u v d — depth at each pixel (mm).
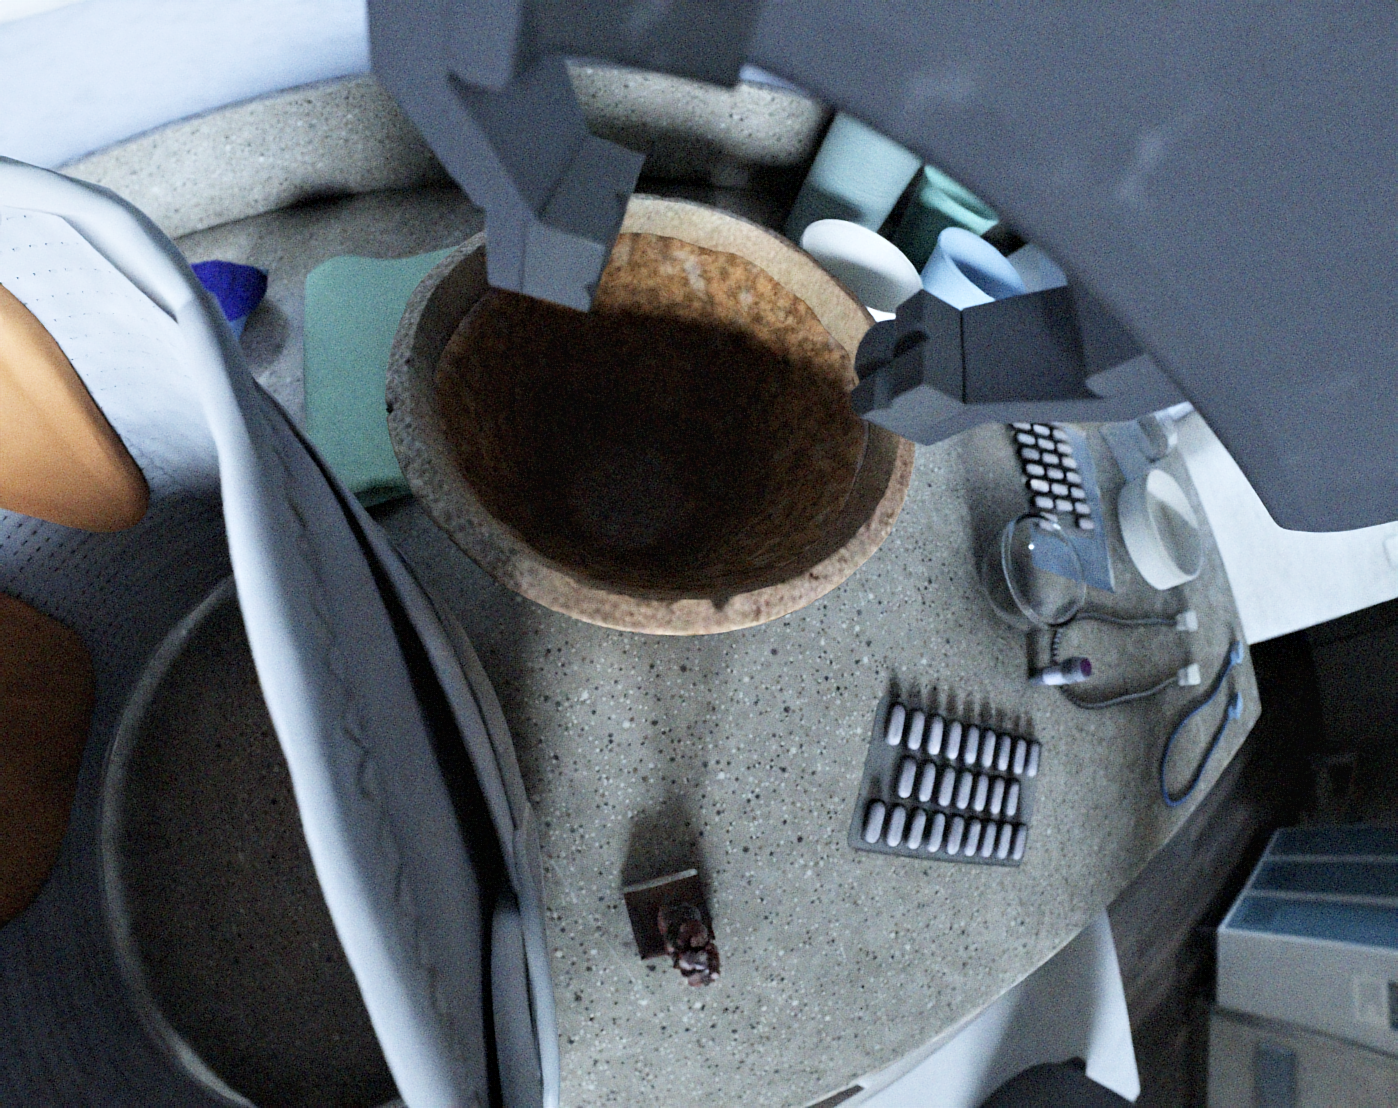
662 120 292
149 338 58
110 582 105
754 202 361
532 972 69
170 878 114
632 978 161
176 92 144
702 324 193
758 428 199
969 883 208
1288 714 1806
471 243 133
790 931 183
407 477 105
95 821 100
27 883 56
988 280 308
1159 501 366
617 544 215
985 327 67
